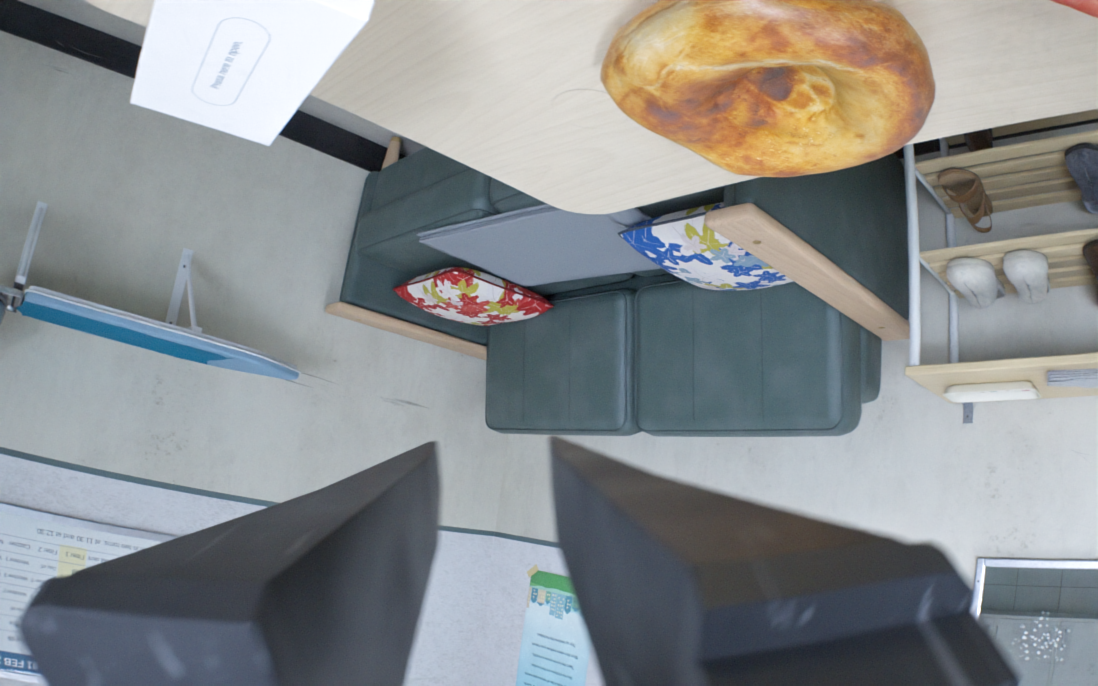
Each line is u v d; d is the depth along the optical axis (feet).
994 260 4.188
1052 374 3.601
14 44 4.943
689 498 0.286
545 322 7.122
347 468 7.085
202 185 6.242
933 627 0.198
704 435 5.823
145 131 5.859
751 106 1.620
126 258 5.726
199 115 1.582
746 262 4.684
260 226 6.632
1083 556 3.876
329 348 7.059
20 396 5.001
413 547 0.365
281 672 0.202
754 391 5.376
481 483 8.178
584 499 0.337
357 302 6.907
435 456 0.435
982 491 4.569
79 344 5.397
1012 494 4.392
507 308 6.796
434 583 7.642
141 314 5.802
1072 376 3.520
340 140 7.221
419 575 0.375
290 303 6.806
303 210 6.950
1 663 4.531
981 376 4.005
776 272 4.804
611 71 1.554
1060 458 4.184
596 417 6.530
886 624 0.201
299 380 6.816
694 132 1.710
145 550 0.227
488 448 8.283
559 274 6.359
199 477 6.055
